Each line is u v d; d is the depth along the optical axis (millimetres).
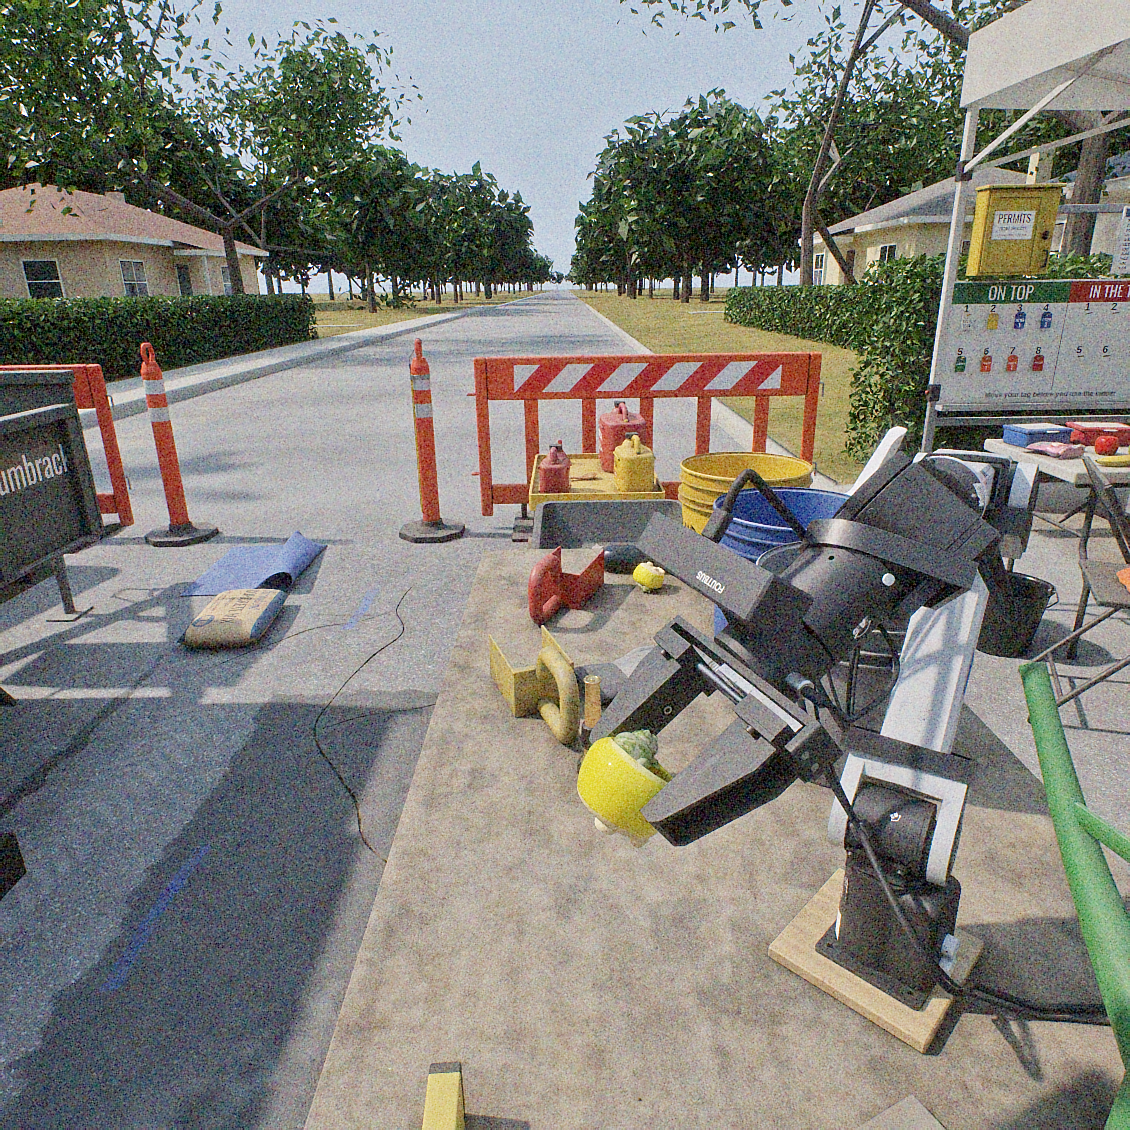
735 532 1150
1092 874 577
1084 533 2847
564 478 3520
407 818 870
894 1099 563
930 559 413
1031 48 2437
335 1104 565
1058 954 681
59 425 2410
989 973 664
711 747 403
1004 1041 604
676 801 392
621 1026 621
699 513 1444
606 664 1173
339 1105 564
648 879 775
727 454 1596
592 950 693
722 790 382
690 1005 638
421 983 663
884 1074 580
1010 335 4146
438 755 987
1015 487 609
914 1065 587
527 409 4417
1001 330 4137
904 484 426
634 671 490
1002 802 881
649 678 475
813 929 696
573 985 658
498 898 754
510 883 772
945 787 613
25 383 2400
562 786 921
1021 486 607
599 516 2852
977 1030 613
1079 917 580
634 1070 586
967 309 4102
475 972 673
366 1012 637
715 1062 591
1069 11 2259
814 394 4383
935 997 628
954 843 597
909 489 425
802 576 429
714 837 832
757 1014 630
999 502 577
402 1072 588
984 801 883
